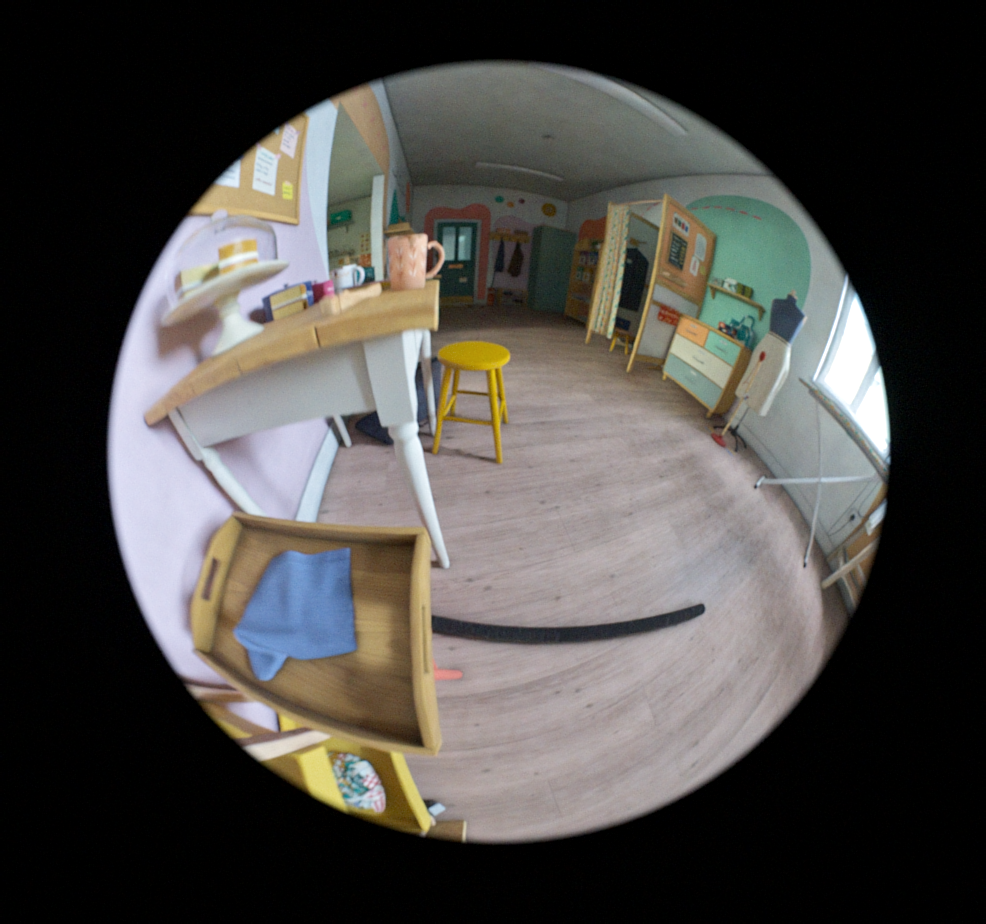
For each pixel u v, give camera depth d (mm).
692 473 1100
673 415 1597
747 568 609
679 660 410
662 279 1441
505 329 2888
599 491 980
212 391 152
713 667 336
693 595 587
